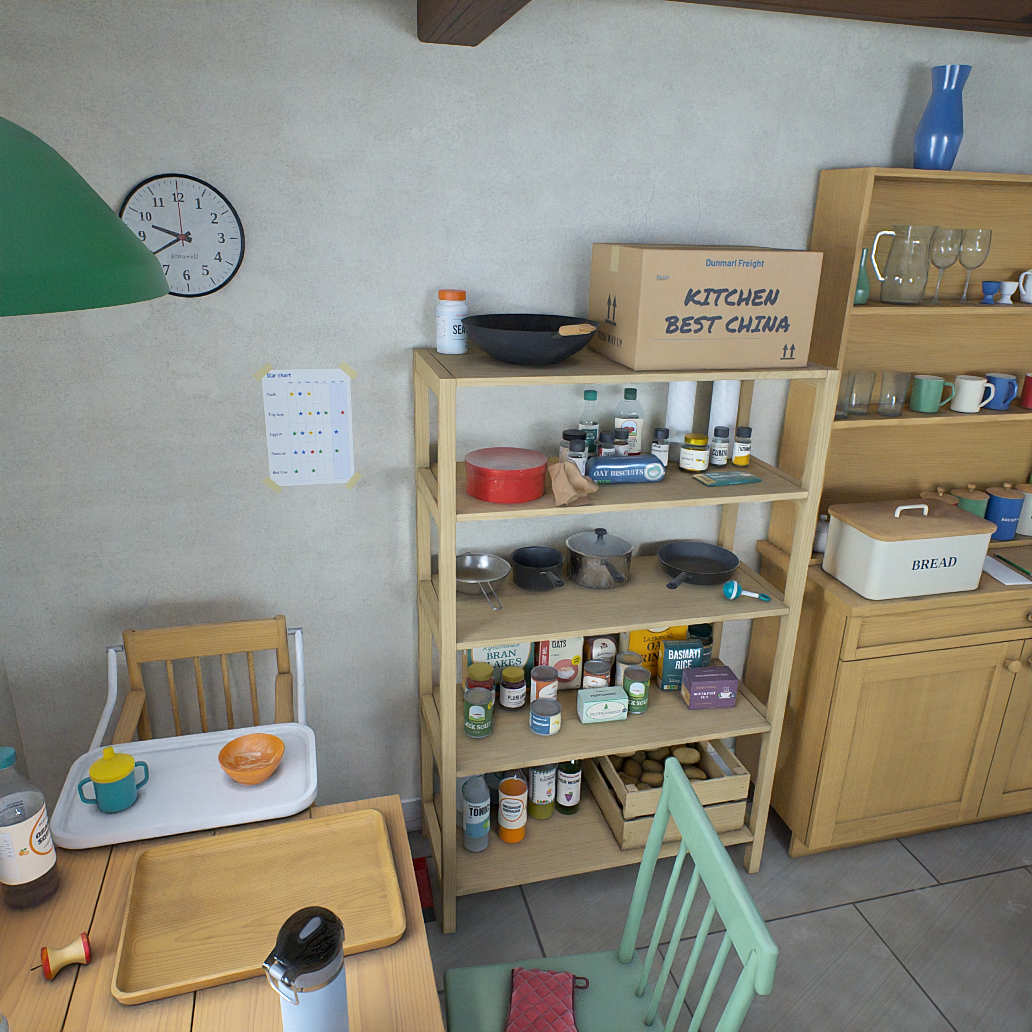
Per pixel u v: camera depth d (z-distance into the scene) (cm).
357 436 209.6
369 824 151.1
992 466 264.9
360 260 195.2
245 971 119.6
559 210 203.5
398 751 245.8
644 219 209.9
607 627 199.8
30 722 212.9
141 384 191.9
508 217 200.8
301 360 199.5
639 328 179.0
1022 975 213.9
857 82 212.3
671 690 240.0
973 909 233.8
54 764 218.5
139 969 121.5
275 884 137.3
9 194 41.5
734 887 122.4
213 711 225.4
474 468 186.4
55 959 119.7
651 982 208.2
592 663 233.2
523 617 203.4
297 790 157.4
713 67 201.4
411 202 193.8
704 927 132.9
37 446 190.6
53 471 193.4
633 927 158.0
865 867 247.5
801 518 205.2
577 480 187.9
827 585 221.9
